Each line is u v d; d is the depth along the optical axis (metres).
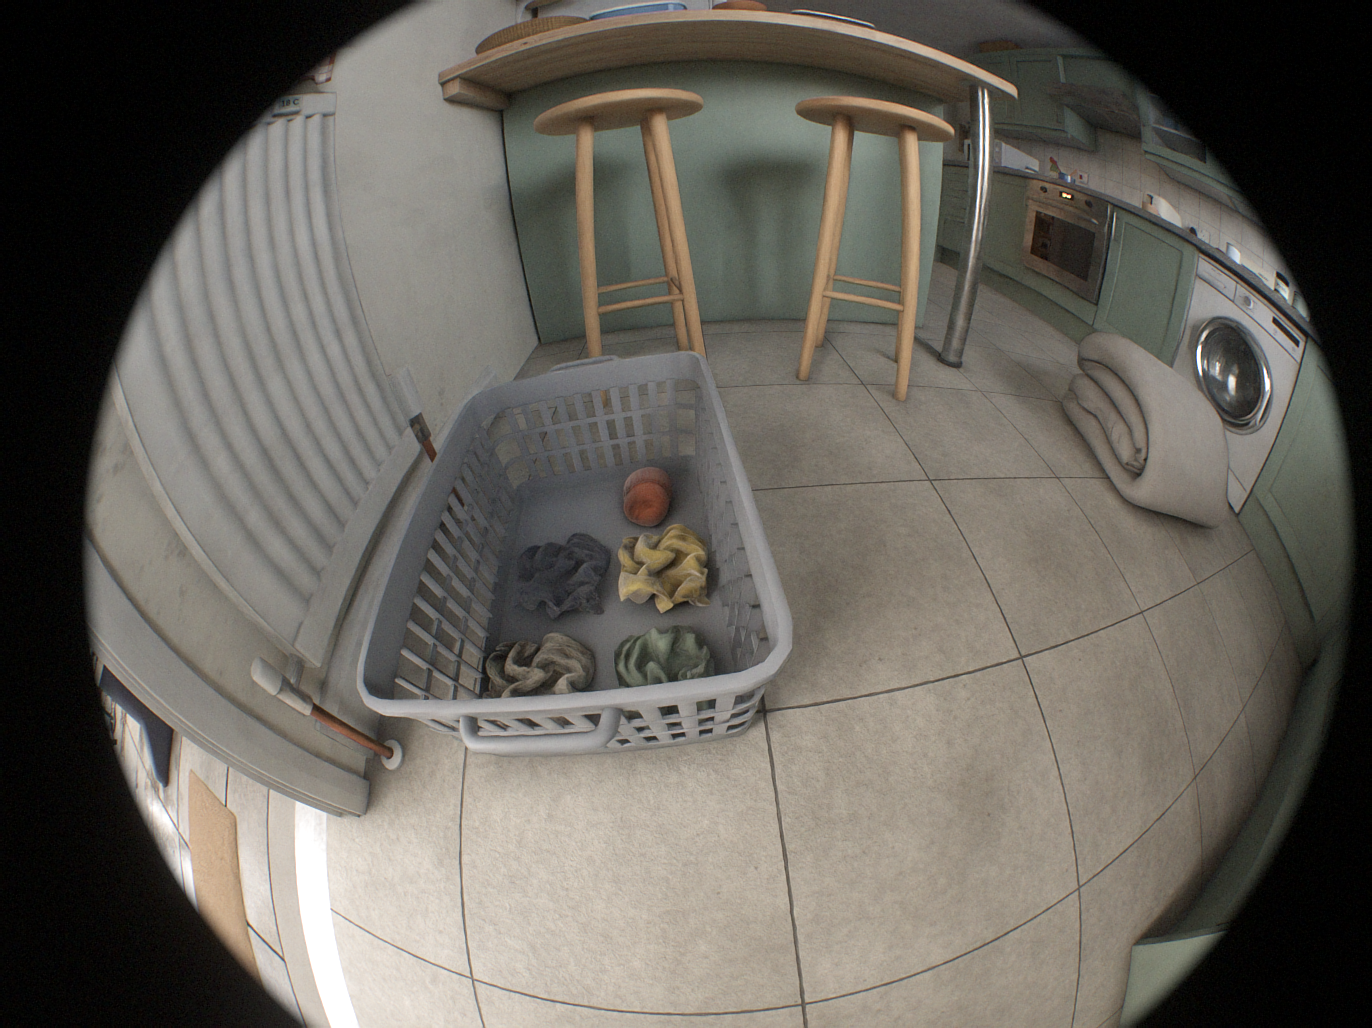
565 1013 0.178
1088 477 0.652
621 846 0.319
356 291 0.281
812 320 0.749
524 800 0.343
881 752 0.371
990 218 1.550
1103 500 0.606
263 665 0.184
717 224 0.887
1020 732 0.361
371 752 0.347
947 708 0.394
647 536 0.543
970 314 0.820
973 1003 0.149
